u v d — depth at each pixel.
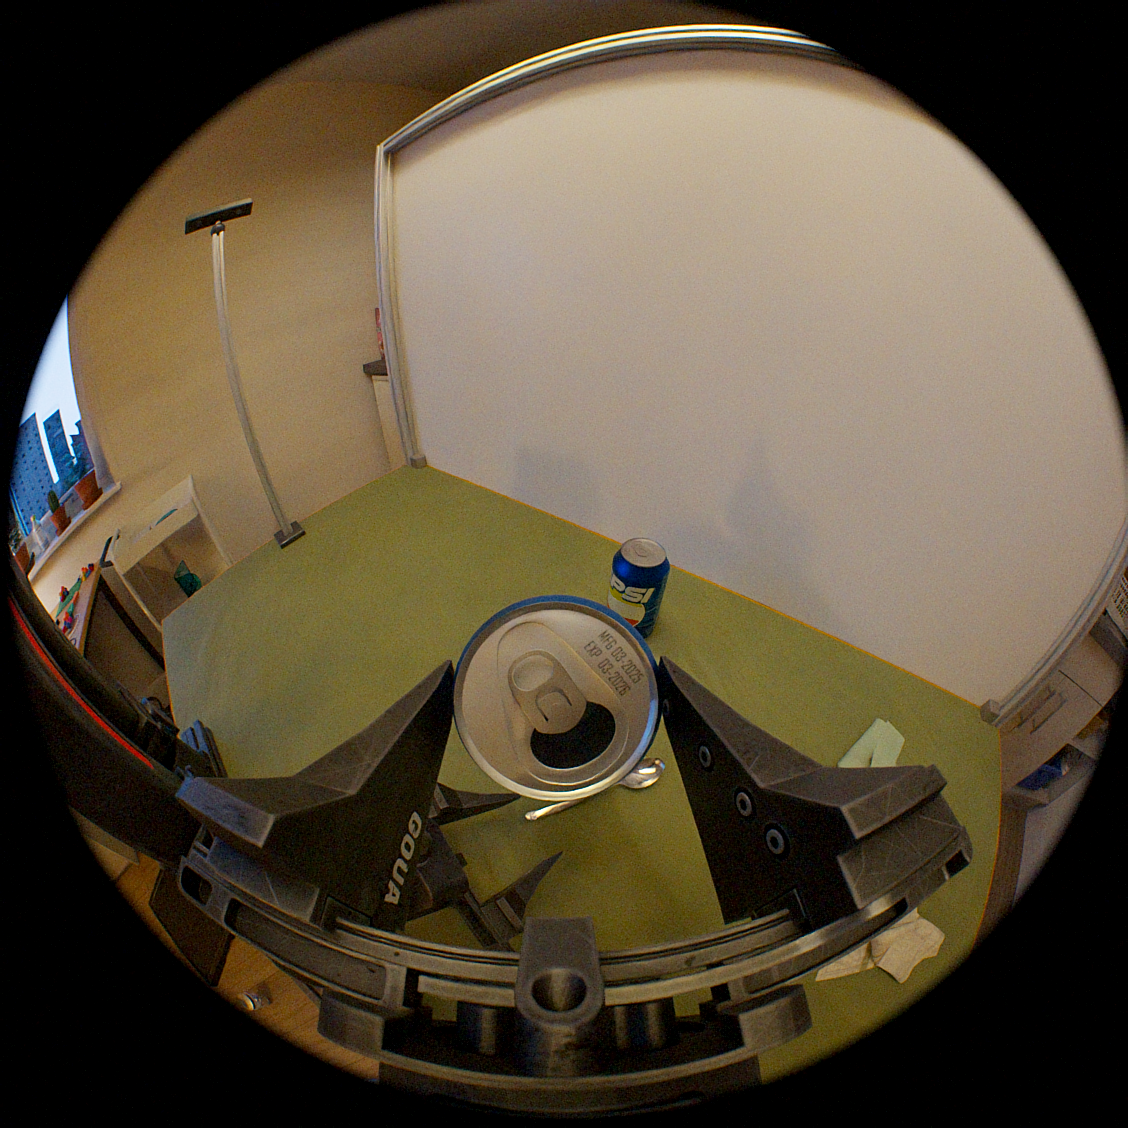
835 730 0.317
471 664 0.094
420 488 0.719
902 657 0.362
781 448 0.358
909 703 0.322
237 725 0.285
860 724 0.316
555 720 0.089
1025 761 0.336
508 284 0.434
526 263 0.399
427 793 0.079
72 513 0.362
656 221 0.285
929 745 0.267
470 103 0.230
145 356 0.457
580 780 0.085
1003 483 0.188
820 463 0.337
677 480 0.465
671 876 0.222
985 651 0.260
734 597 0.490
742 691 0.372
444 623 0.446
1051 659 0.154
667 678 0.099
